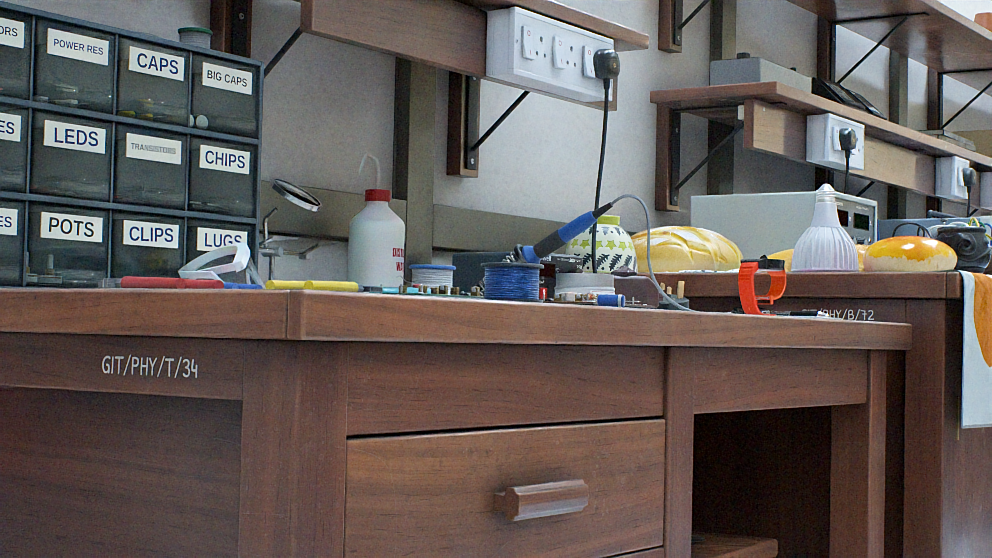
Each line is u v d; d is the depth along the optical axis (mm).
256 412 1095
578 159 2624
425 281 1759
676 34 2853
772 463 2234
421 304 1148
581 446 1388
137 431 1221
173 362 1149
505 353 1295
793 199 2622
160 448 1205
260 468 1090
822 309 2162
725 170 3031
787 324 1697
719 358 1627
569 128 2600
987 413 2093
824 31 3465
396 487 1166
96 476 1245
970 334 2051
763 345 1646
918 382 2076
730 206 2689
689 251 2502
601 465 1417
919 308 2080
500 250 2384
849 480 1984
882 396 2005
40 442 1287
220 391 1120
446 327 1174
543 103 2533
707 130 3024
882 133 3106
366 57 2156
